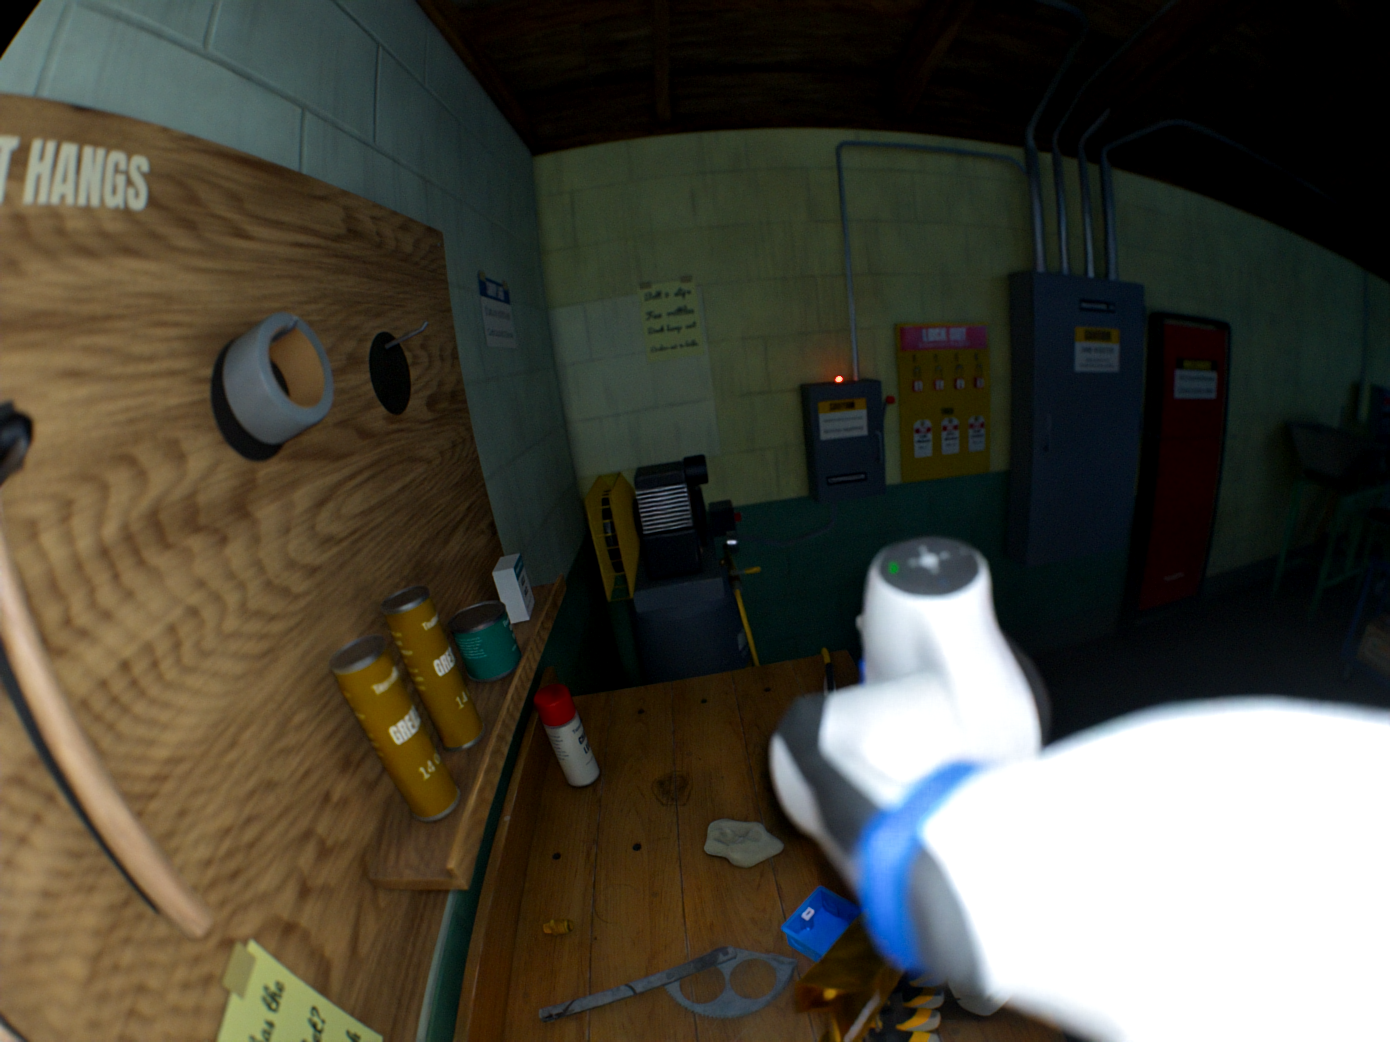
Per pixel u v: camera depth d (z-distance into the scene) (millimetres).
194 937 138
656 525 1382
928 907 138
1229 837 78
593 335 1688
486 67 829
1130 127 1725
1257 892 64
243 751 274
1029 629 2580
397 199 595
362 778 431
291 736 339
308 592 403
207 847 204
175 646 223
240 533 311
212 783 230
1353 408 2651
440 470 749
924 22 1161
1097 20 1095
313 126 345
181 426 237
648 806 873
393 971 359
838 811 213
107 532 164
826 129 1551
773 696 1144
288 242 345
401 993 354
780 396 1909
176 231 188
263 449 344
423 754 453
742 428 1926
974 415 2072
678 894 705
